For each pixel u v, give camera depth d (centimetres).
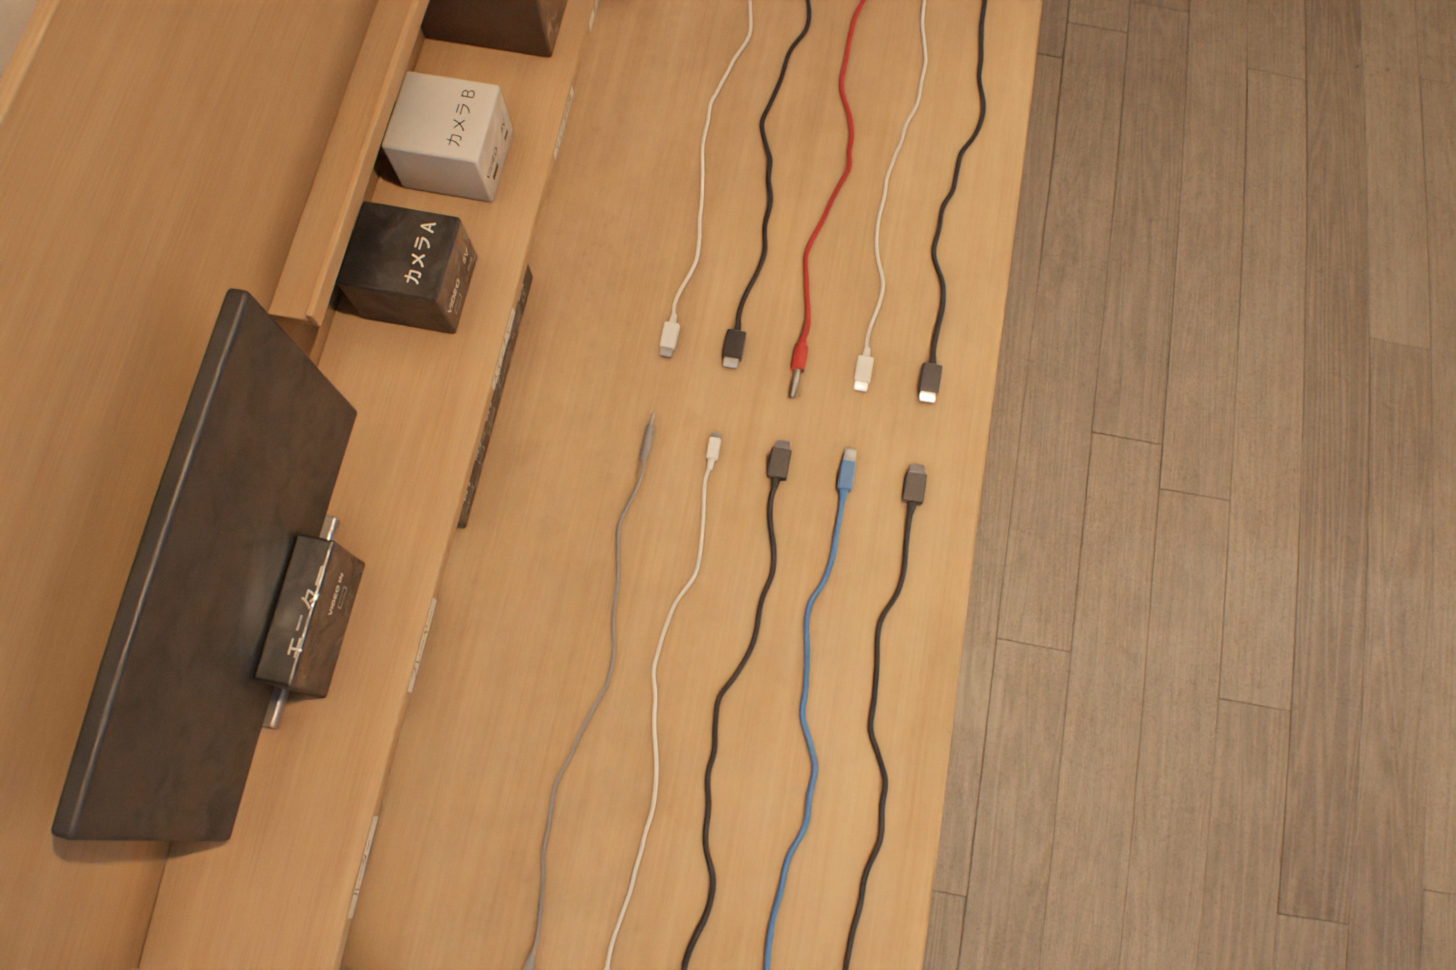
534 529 104.4
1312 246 198.8
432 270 89.7
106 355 65.4
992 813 169.5
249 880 81.8
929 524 104.6
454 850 95.8
